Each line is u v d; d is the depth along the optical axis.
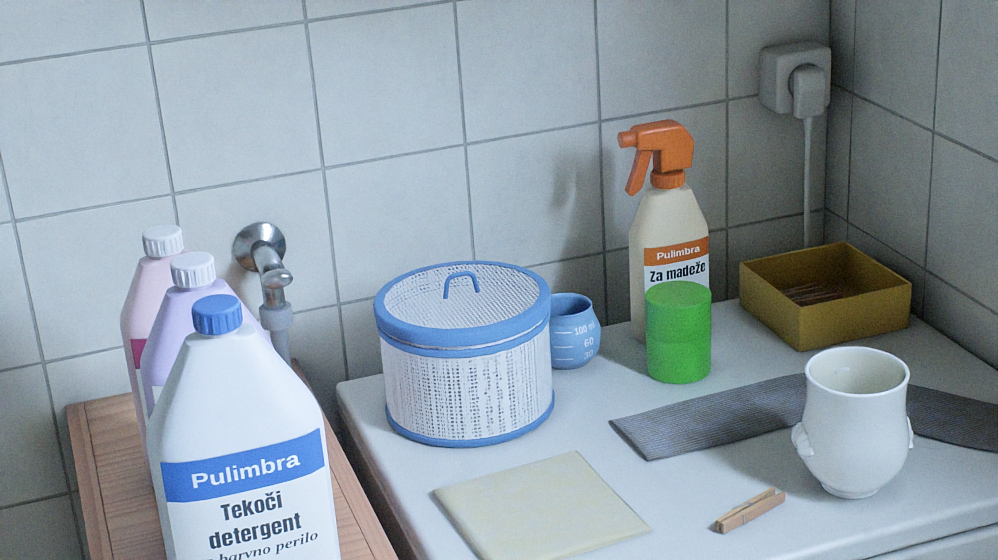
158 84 1.392
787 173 1.663
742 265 1.568
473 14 1.470
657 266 1.480
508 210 1.563
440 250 1.555
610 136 1.571
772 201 1.671
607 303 1.648
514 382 1.339
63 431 1.489
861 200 1.620
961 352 1.463
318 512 1.071
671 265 1.484
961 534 1.228
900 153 1.529
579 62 1.528
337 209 1.499
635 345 1.521
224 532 1.046
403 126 1.489
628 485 1.277
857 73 1.579
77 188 1.402
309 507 1.065
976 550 1.233
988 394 1.383
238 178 1.452
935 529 1.210
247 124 1.434
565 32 1.510
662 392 1.426
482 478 1.290
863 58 1.562
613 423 1.369
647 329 1.439
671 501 1.250
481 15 1.473
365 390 1.467
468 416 1.338
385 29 1.445
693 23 1.555
